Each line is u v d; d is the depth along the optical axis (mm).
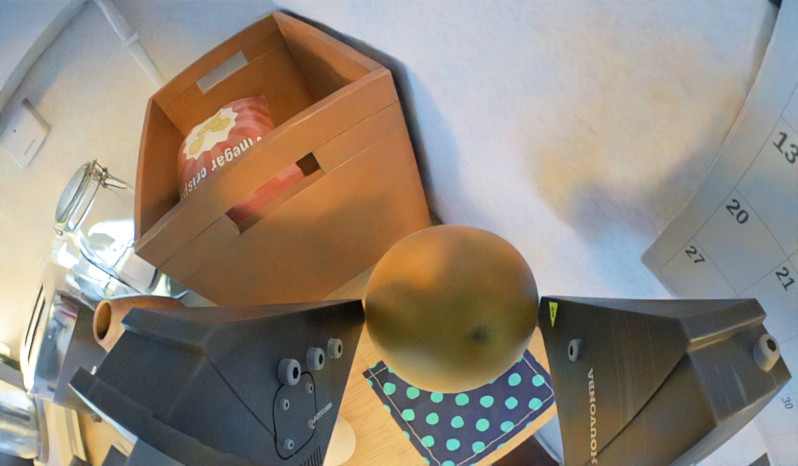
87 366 320
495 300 101
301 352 75
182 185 272
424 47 189
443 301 101
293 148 224
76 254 422
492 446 268
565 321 89
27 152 243
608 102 99
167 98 377
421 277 107
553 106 130
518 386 295
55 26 149
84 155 362
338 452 243
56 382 252
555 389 90
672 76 65
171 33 347
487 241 114
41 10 100
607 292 174
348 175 275
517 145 178
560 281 227
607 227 144
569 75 109
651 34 62
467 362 102
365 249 367
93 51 266
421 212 377
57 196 353
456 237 116
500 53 136
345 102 221
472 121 204
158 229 197
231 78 425
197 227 218
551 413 271
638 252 130
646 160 98
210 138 278
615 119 101
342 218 309
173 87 372
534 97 138
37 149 273
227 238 244
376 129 255
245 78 439
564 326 90
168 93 373
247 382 51
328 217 297
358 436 302
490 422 282
